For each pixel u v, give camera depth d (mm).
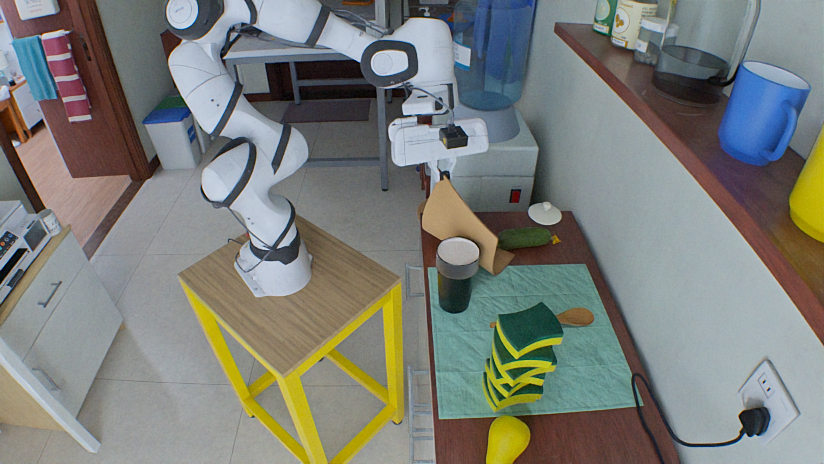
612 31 742
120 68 2568
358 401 1714
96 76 2453
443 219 976
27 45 2281
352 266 1195
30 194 1841
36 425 1539
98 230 2529
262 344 1001
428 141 892
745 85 407
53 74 2407
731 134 440
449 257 873
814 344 445
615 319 929
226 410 1673
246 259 1130
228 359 1414
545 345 683
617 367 836
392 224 2547
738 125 428
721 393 620
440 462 707
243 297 1110
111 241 2451
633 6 681
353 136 3355
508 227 1168
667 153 774
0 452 1456
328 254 1231
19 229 1360
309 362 1004
